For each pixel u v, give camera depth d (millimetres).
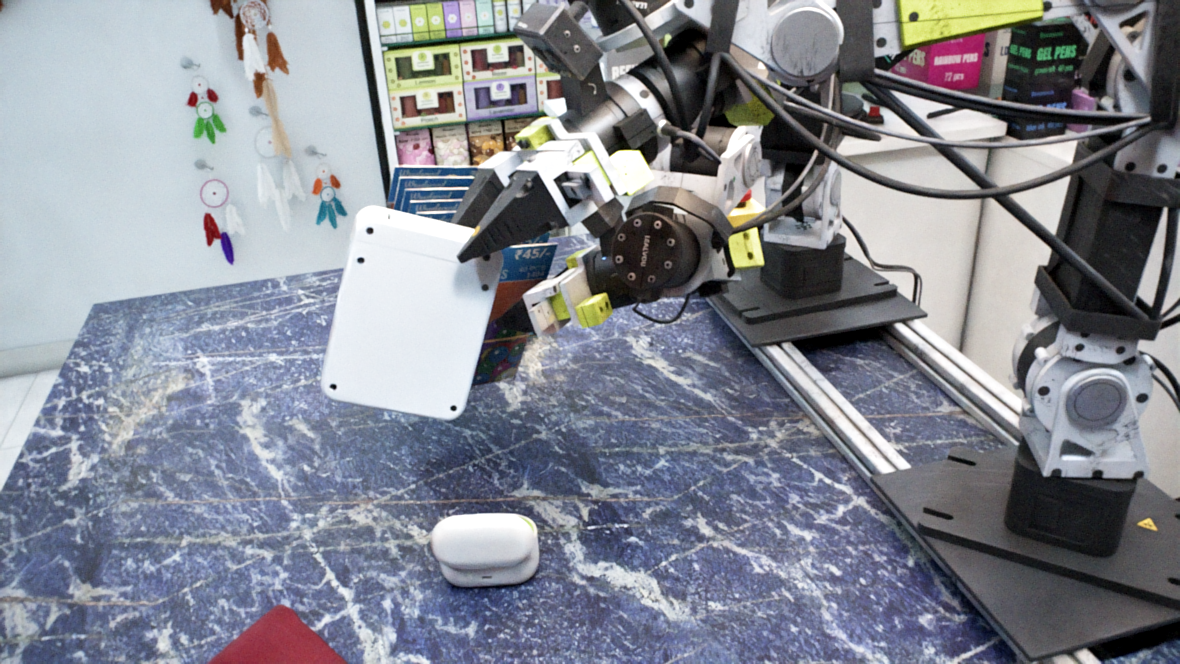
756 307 1139
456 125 2937
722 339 1167
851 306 1150
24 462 991
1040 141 566
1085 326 643
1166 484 1986
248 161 2878
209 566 831
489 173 632
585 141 554
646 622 749
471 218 627
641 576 797
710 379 1082
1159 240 1668
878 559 801
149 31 2645
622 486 910
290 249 3036
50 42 2588
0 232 2771
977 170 603
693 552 821
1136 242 616
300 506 904
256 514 895
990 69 2118
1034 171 1811
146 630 764
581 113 600
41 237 2810
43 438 1032
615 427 1002
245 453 989
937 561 790
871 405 1017
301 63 2795
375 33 2702
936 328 2091
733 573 795
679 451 957
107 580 820
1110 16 552
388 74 2772
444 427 1017
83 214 2814
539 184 548
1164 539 737
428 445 987
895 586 772
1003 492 800
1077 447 723
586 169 527
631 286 756
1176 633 711
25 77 2609
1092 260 627
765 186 1121
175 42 2676
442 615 766
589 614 760
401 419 1035
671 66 613
